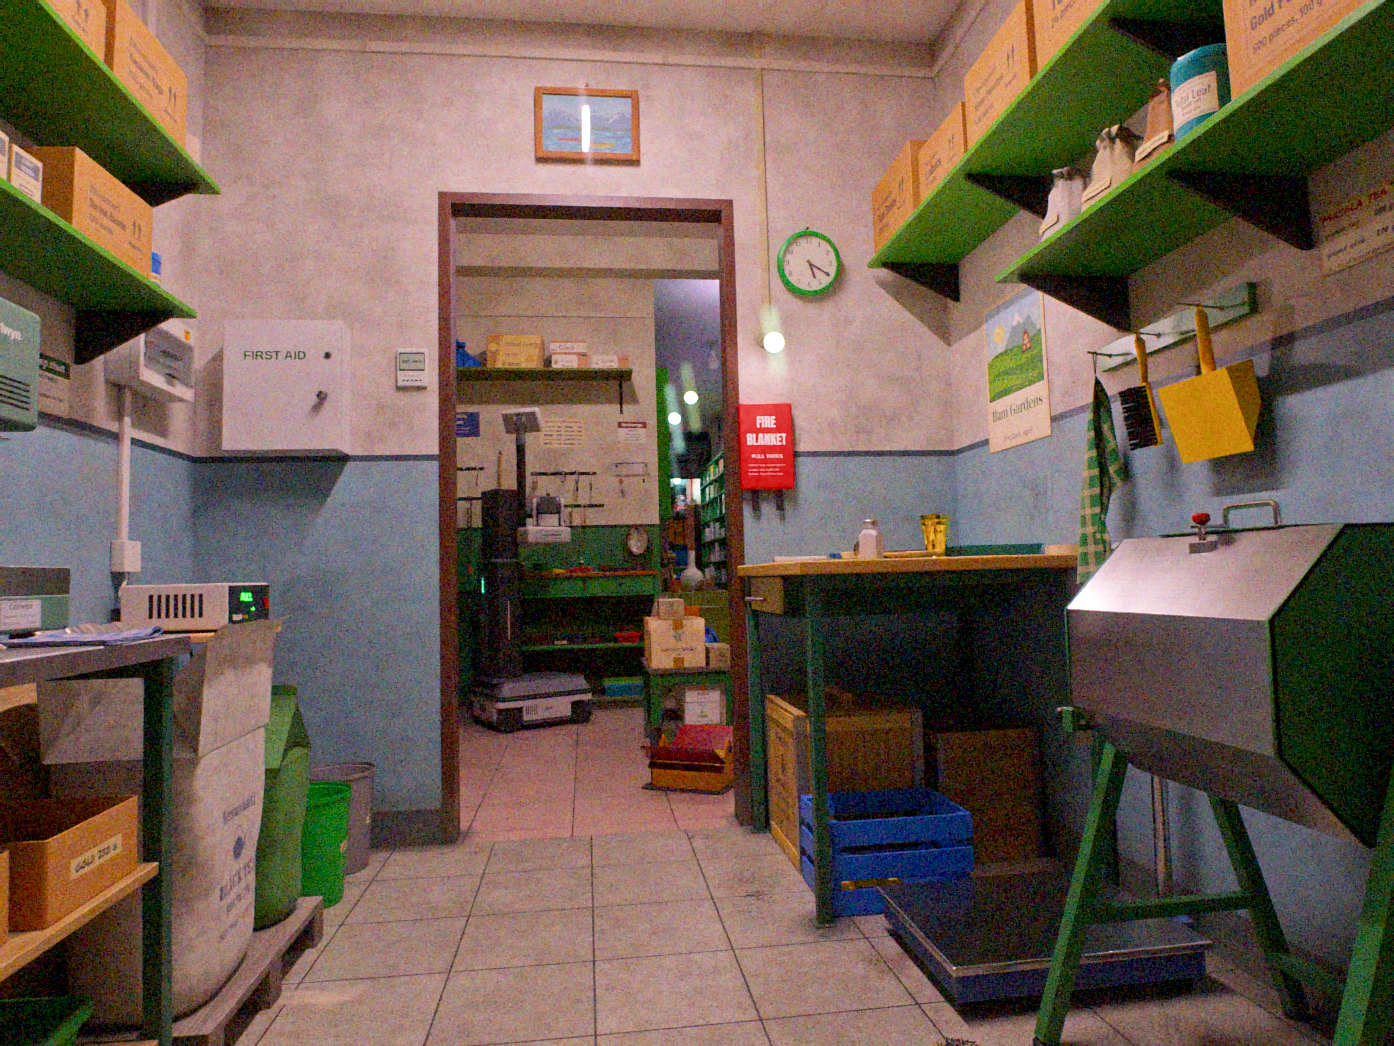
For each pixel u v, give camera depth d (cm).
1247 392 155.0
